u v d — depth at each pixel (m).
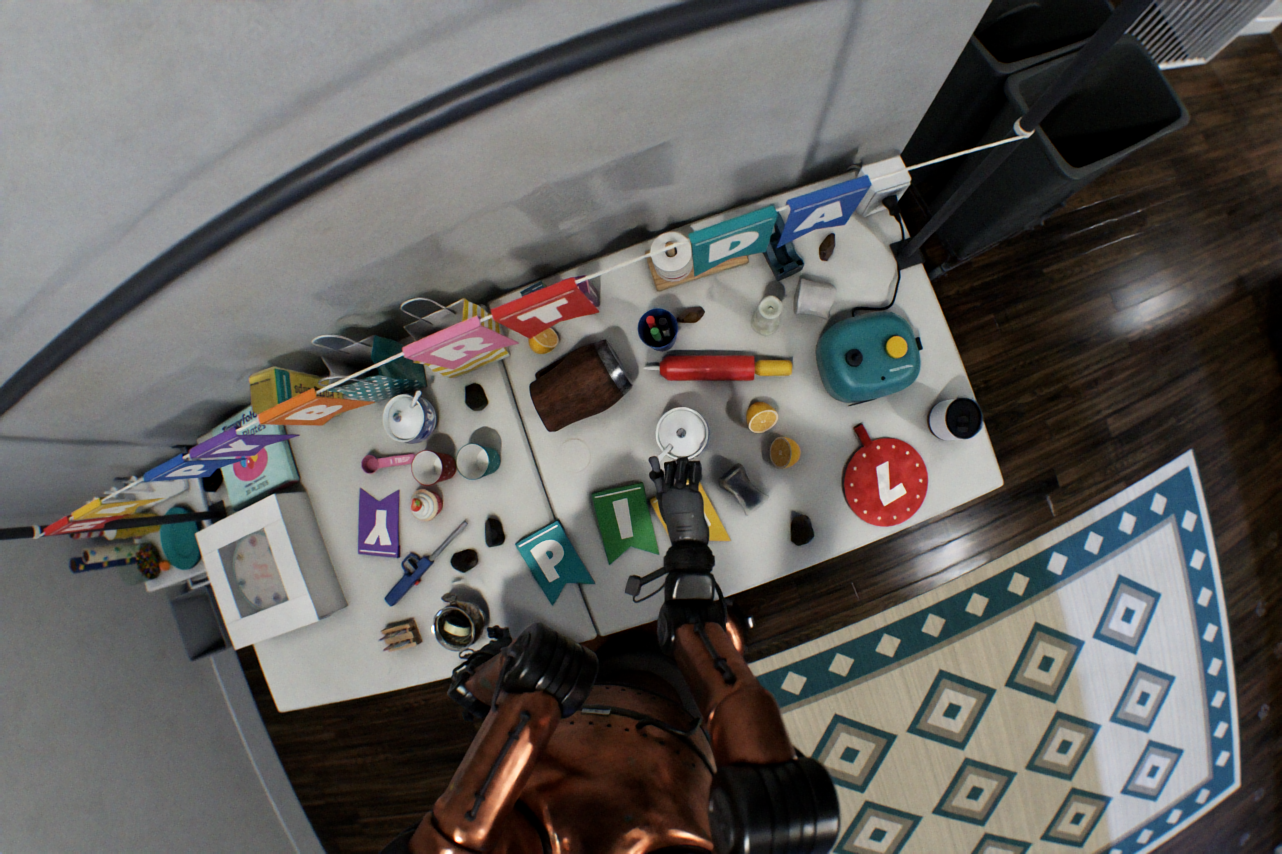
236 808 1.631
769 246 1.197
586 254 1.289
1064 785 1.733
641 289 1.252
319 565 1.203
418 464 1.187
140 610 1.630
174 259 0.326
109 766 1.208
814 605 1.882
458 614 1.198
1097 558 1.809
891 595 1.865
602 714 0.850
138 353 0.834
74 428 0.951
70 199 0.451
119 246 0.571
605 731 0.801
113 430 1.067
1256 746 1.646
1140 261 1.887
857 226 1.231
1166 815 1.663
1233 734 1.667
